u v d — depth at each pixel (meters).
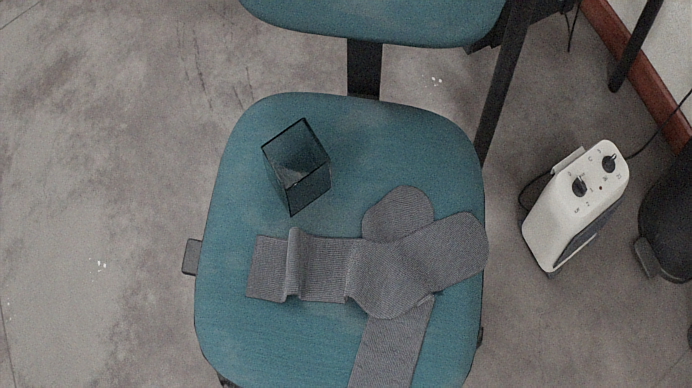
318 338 0.802
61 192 1.373
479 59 1.534
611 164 1.118
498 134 1.440
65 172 1.396
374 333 0.798
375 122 0.943
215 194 0.910
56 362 1.193
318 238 0.858
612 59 1.550
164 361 1.208
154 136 1.437
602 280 1.283
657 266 1.248
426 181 0.893
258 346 0.797
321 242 0.856
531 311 1.257
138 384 1.185
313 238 0.856
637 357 1.204
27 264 1.290
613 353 1.211
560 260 1.212
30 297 1.255
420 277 0.824
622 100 1.492
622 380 1.184
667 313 1.244
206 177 1.390
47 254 1.303
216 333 0.809
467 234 0.866
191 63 1.529
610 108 1.480
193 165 1.403
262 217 0.873
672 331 1.225
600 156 1.135
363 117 0.948
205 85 1.499
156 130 1.444
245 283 0.830
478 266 0.858
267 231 0.865
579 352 1.215
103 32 1.586
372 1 0.763
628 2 1.413
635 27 1.302
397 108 0.969
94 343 1.217
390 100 1.478
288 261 0.808
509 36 0.965
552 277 1.280
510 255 1.312
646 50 1.415
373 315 0.803
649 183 1.388
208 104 1.474
